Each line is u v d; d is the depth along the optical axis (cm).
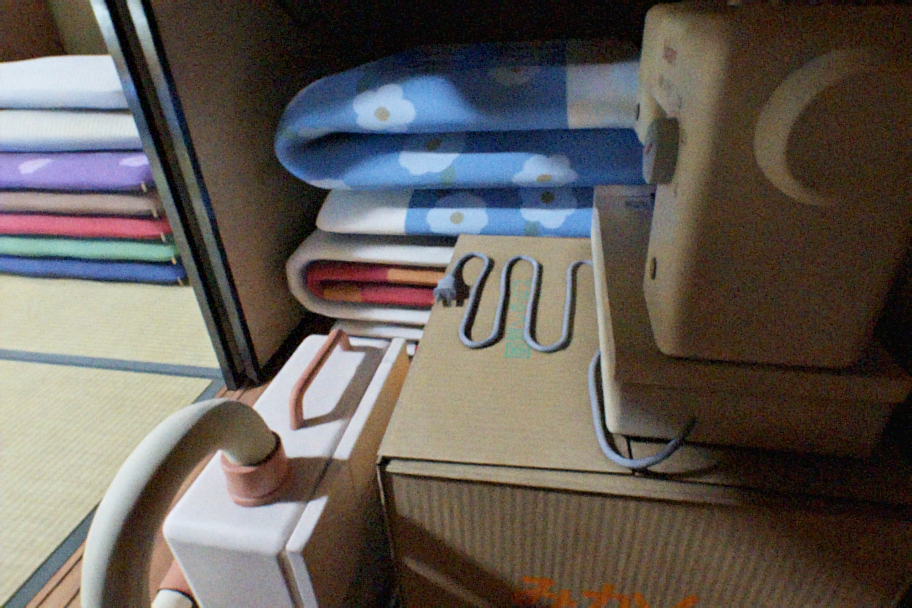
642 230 53.6
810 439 35.2
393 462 38.4
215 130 80.3
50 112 129.6
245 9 86.1
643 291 42.8
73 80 120.4
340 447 48.2
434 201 85.5
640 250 49.5
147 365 104.2
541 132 80.9
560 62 86.6
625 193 63.6
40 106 128.4
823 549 35.1
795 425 34.9
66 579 65.1
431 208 84.6
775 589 37.8
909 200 26.8
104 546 32.2
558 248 68.6
